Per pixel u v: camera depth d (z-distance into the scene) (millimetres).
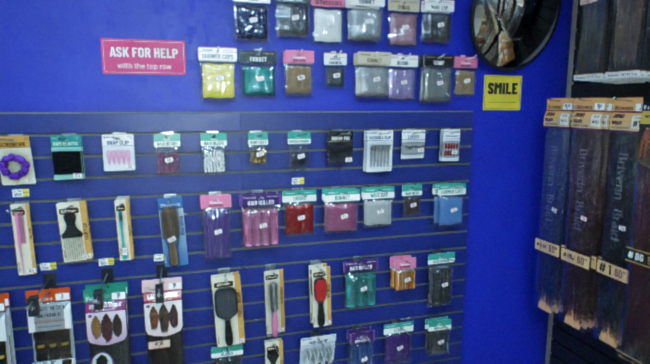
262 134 1725
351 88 1963
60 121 1675
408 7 1949
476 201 2205
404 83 1981
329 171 1971
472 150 2159
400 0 1934
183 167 1811
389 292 2132
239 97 1847
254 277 1952
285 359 2044
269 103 1882
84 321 1808
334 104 1953
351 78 1956
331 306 2065
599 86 2043
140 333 1872
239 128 1846
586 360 2189
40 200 1706
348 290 2013
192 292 1892
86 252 1720
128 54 1717
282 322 1988
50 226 1717
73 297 1774
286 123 1892
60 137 1635
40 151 1672
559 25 2184
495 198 2231
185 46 1767
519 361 2415
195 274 1885
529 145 2238
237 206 1889
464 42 2069
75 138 1647
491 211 2235
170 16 1738
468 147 2130
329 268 1941
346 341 2110
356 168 2013
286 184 1930
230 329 1867
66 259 1700
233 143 1848
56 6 1636
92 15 1670
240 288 1852
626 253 1683
